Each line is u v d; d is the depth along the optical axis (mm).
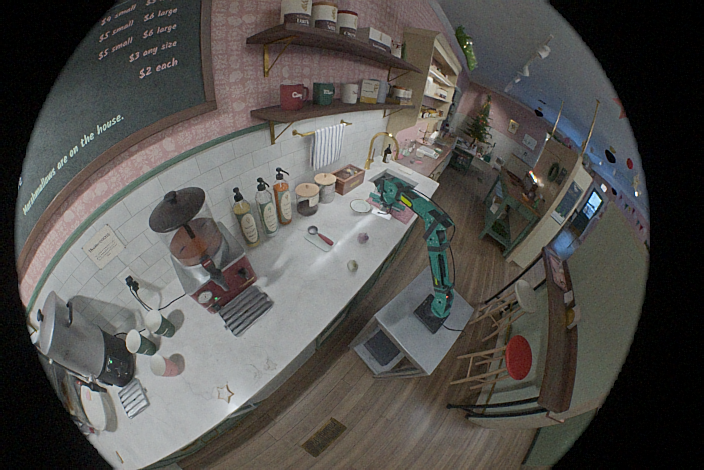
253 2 256
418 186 1292
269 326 586
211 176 596
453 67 1268
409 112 1230
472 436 673
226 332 547
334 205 1050
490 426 615
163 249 552
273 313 621
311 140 842
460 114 4840
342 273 758
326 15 350
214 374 438
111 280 368
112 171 279
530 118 3020
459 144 3648
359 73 844
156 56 192
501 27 480
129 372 299
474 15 557
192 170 520
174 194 355
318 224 939
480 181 3758
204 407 349
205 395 379
